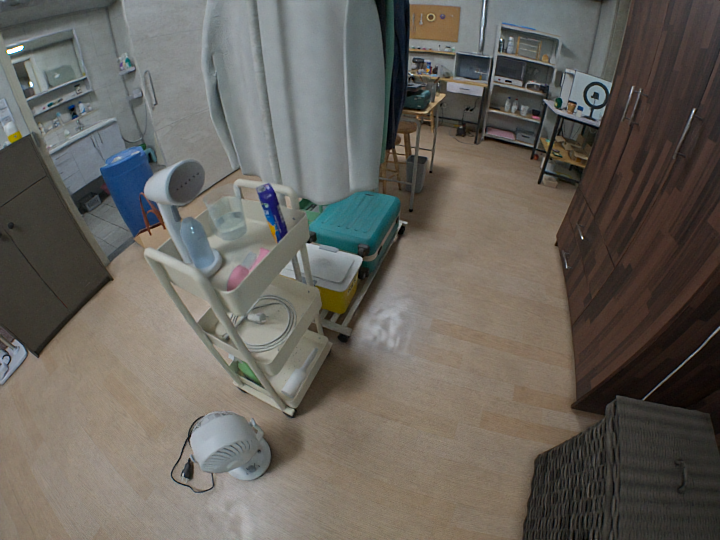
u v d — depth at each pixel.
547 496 0.614
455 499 0.750
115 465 0.741
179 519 0.651
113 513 0.601
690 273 0.467
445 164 2.655
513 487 0.752
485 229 1.854
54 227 1.060
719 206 0.376
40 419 0.783
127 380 1.032
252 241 0.720
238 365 0.943
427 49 3.082
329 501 0.762
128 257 1.693
